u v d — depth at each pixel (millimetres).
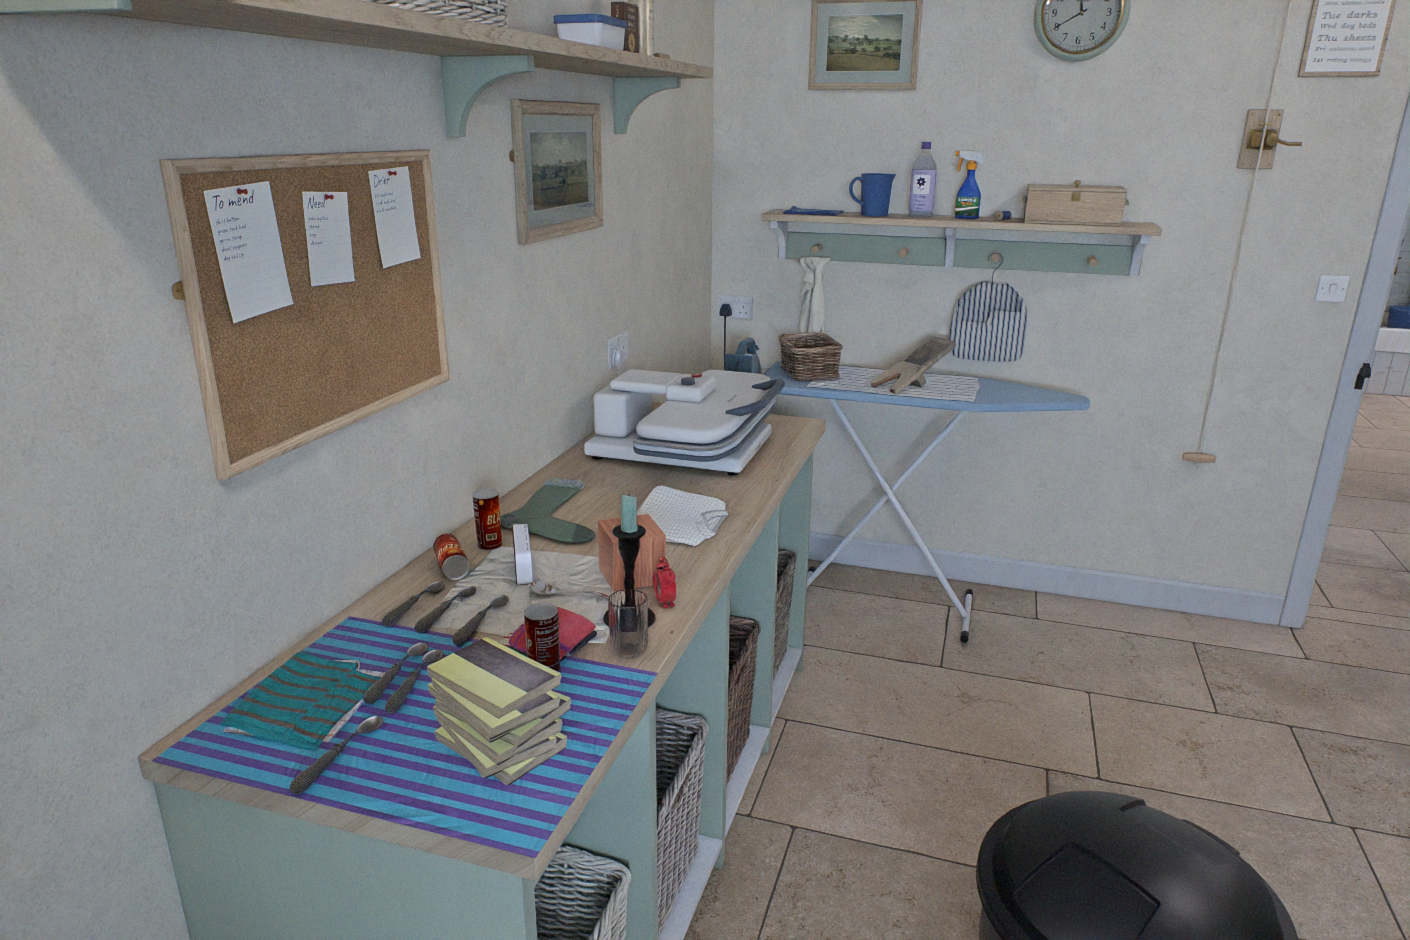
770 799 2560
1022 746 2788
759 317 3712
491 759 1272
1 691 1136
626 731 1432
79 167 1157
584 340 2635
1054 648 3314
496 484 2245
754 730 2702
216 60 1335
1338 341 3136
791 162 3482
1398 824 2489
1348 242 3037
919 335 3547
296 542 1603
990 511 3685
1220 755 2757
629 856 1753
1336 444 3222
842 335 3636
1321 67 2897
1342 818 2509
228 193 1365
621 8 2290
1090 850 1498
